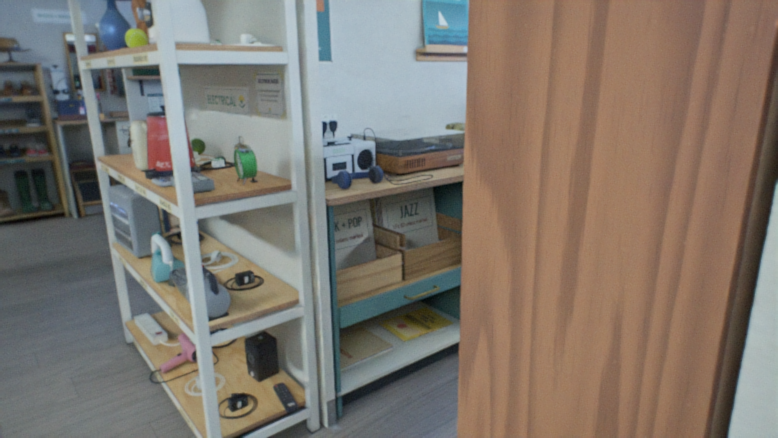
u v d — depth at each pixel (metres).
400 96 2.528
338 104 2.317
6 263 3.680
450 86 2.723
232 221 2.292
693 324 0.427
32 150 4.689
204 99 2.287
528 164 0.525
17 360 2.417
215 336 1.576
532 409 0.581
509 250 0.565
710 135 0.392
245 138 2.022
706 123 0.393
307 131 1.641
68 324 2.758
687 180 0.411
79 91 4.978
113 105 5.257
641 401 0.476
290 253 1.896
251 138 1.979
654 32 0.410
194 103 2.373
